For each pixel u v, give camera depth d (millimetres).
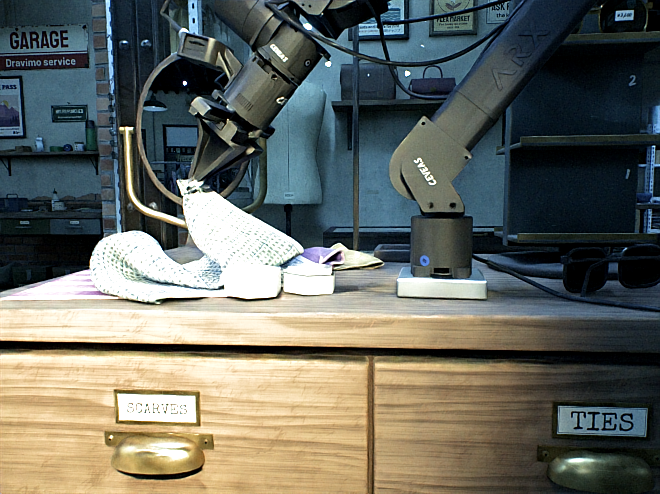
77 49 4382
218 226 547
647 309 421
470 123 469
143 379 448
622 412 413
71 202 4536
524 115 643
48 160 4512
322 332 427
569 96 636
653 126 6052
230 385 442
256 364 437
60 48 4394
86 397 455
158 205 900
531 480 427
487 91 463
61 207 4178
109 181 2701
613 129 635
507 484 429
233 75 529
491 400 423
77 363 452
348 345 427
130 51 876
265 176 752
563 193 649
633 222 645
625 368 411
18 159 4536
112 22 869
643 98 6451
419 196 471
